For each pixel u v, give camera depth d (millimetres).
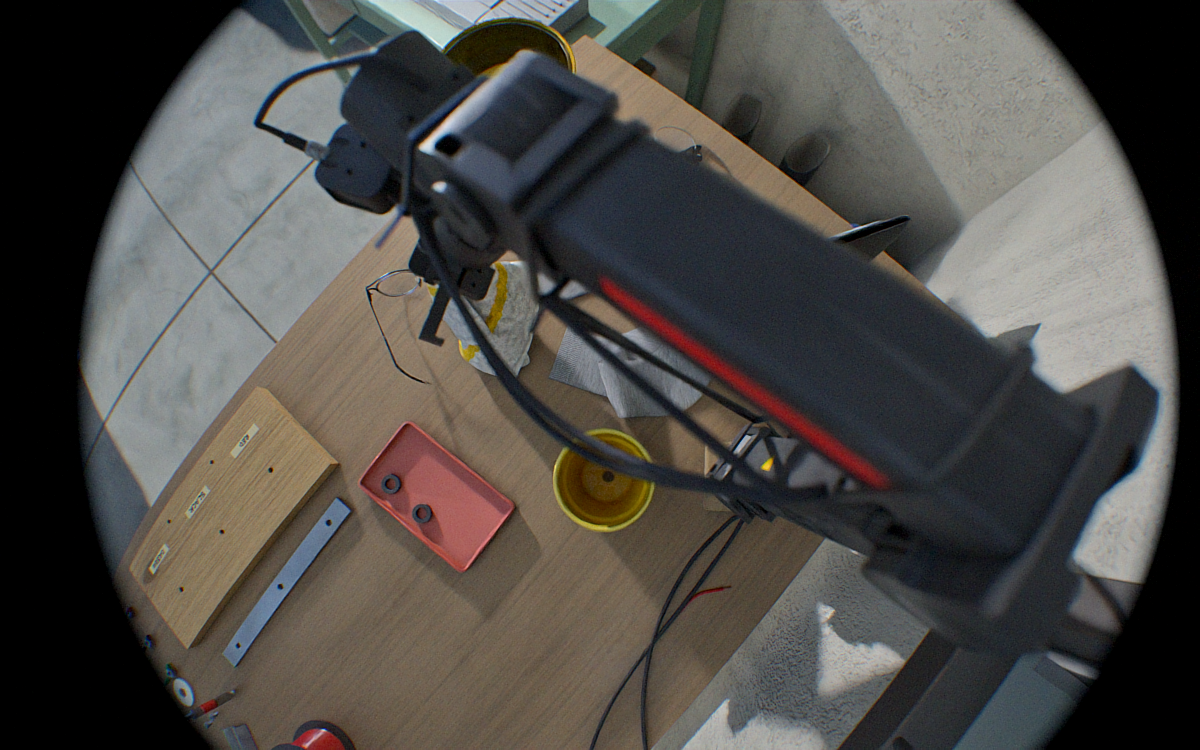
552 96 174
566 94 172
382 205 288
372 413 574
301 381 578
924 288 607
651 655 539
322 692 525
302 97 1575
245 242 1493
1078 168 667
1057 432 118
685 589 550
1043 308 528
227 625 533
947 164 1005
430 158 177
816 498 169
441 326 590
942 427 123
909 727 308
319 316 590
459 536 552
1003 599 107
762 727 441
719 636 543
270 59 1603
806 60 1041
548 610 545
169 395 1416
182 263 1481
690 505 564
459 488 560
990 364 126
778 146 1346
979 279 778
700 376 574
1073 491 109
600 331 247
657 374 581
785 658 501
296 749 454
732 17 1073
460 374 582
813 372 133
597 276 171
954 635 170
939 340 130
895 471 127
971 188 1007
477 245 229
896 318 133
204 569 523
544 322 592
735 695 527
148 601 532
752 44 1105
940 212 1128
